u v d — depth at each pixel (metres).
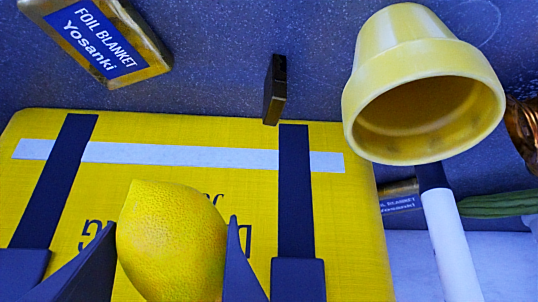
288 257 0.292
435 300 0.574
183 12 0.284
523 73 0.331
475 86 0.252
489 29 0.292
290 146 0.364
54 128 0.362
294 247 0.303
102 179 0.332
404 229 0.644
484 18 0.284
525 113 0.311
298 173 0.345
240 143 0.364
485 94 0.245
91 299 0.168
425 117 0.291
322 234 0.313
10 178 0.327
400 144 0.291
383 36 0.250
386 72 0.218
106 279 0.182
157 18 0.289
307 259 0.291
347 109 0.242
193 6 0.279
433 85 0.294
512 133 0.368
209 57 0.321
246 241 0.305
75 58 0.298
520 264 0.611
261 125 0.380
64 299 0.149
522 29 0.292
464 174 0.483
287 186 0.336
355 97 0.233
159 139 0.361
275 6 0.278
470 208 0.517
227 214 0.319
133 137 0.361
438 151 0.277
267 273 0.291
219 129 0.373
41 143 0.349
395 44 0.235
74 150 0.346
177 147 0.356
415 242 0.630
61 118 0.369
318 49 0.312
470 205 0.517
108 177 0.333
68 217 0.309
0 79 0.348
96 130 0.363
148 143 0.358
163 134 0.365
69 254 0.291
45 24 0.270
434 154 0.278
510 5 0.274
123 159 0.344
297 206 0.325
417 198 0.498
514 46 0.306
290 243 0.305
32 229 0.299
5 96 0.368
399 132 0.294
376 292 0.289
